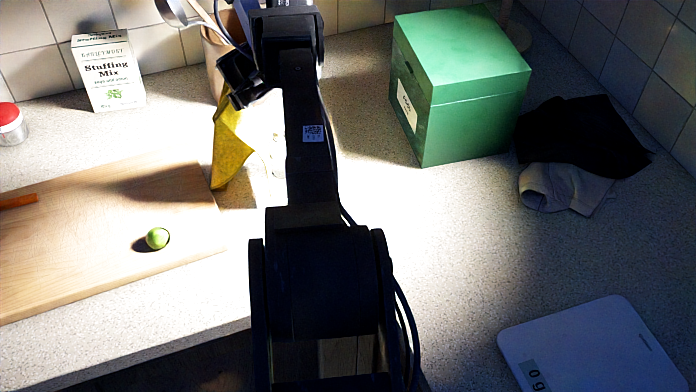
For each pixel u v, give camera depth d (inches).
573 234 42.01
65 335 36.56
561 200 43.53
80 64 45.40
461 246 41.20
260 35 29.59
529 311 38.16
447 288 39.10
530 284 39.40
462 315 37.89
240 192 43.84
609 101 50.34
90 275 38.21
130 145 46.59
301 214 16.13
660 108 46.62
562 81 52.30
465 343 36.70
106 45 44.77
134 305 37.92
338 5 53.83
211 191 43.85
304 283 14.38
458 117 42.65
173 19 42.40
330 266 14.52
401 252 40.80
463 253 40.84
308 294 14.37
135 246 39.65
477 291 39.00
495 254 40.84
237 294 38.55
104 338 36.48
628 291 39.21
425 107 42.16
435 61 41.58
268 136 47.47
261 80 32.89
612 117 49.41
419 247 41.08
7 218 40.89
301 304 14.38
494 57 41.98
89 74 46.17
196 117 48.66
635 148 46.29
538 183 43.55
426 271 39.89
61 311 37.57
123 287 38.72
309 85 23.37
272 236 15.25
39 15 45.14
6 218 40.89
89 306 37.82
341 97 50.49
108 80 46.91
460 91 40.91
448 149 44.79
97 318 37.31
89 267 38.58
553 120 48.42
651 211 43.42
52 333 36.63
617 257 40.86
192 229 40.60
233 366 44.54
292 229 15.29
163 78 51.60
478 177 45.17
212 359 42.82
